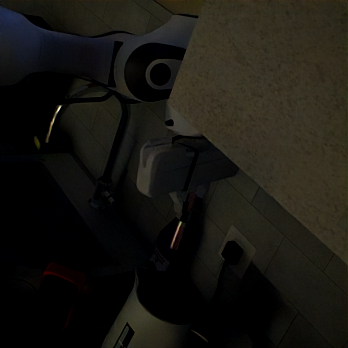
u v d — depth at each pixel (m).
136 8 1.368
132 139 1.408
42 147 1.585
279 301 1.048
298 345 1.017
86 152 1.595
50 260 1.468
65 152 1.633
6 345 0.978
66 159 1.598
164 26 0.819
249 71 0.655
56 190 1.486
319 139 0.581
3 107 0.777
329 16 0.564
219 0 0.689
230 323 1.066
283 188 0.622
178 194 0.903
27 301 1.014
